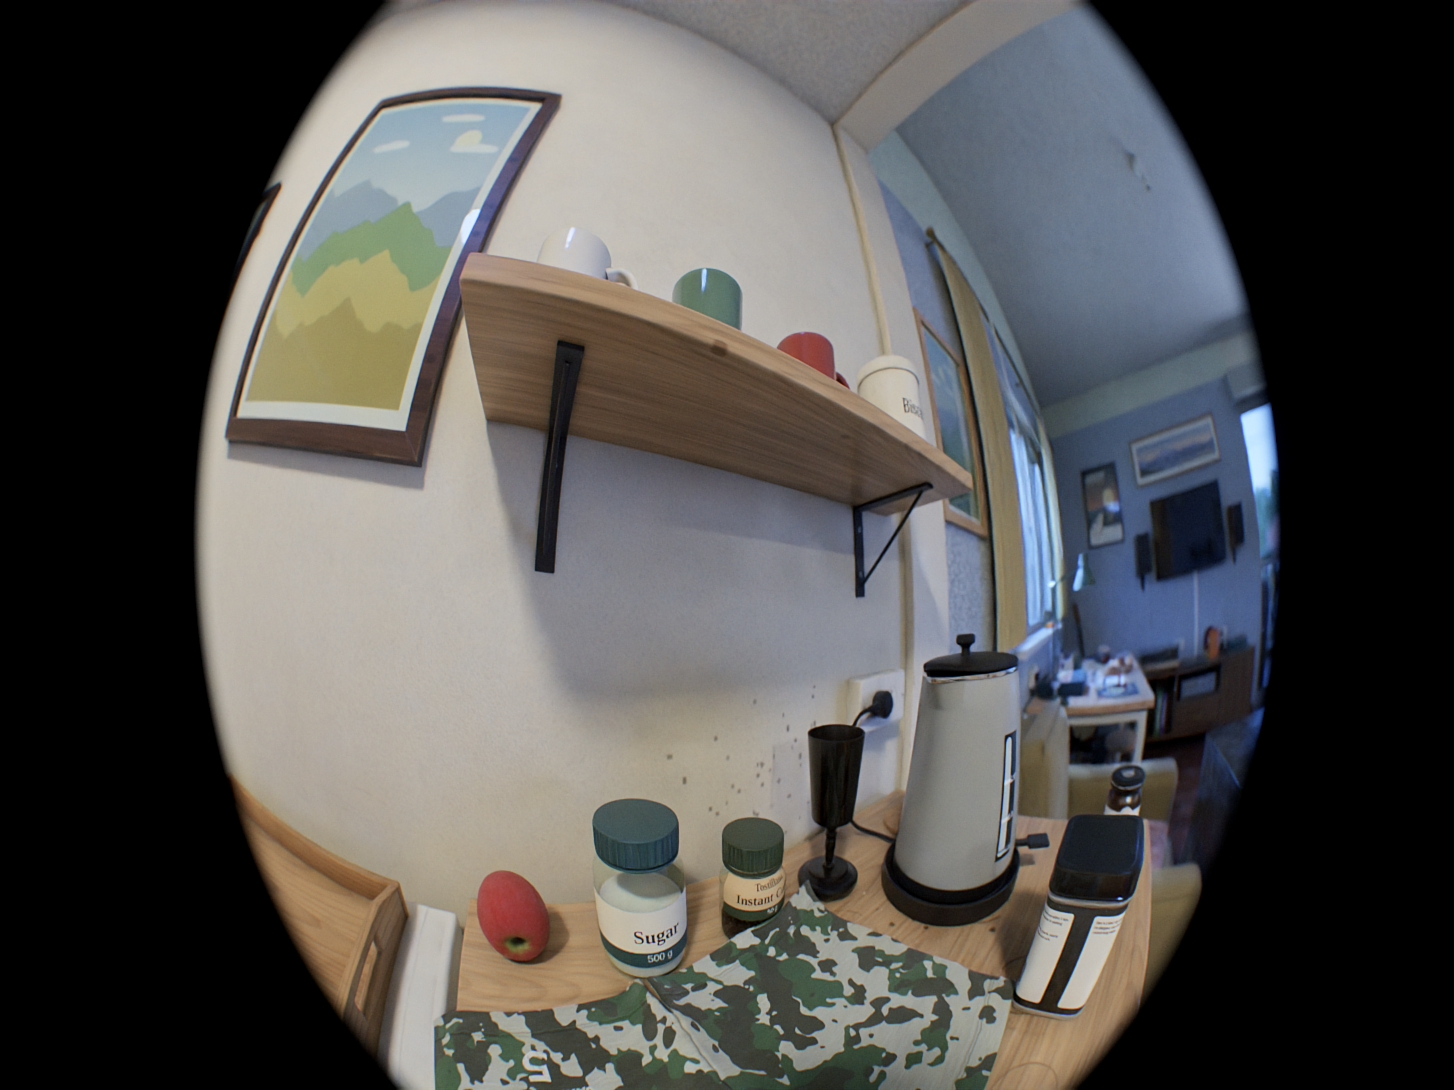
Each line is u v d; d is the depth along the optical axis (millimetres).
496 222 315
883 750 572
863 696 511
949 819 255
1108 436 1880
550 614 328
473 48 242
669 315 226
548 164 357
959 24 364
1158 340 1098
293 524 146
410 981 75
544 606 326
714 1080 99
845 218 757
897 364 485
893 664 608
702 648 415
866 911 273
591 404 305
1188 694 740
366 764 179
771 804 437
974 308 1166
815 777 340
